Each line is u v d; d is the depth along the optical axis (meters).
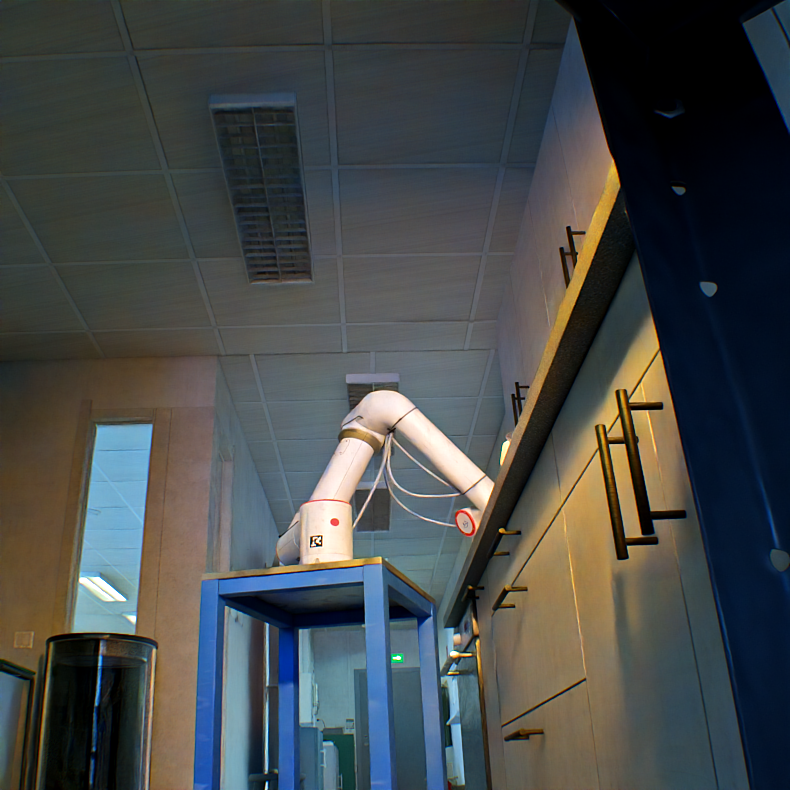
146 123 3.095
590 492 1.183
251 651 5.661
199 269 3.991
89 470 4.430
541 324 2.717
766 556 0.301
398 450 6.088
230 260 3.918
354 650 12.205
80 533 4.256
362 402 2.299
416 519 7.561
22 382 4.625
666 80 0.418
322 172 3.392
